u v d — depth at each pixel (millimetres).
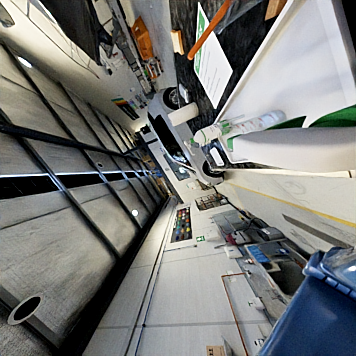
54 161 3302
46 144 3334
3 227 1903
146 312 1908
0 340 1436
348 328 173
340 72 151
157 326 1706
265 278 1822
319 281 234
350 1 132
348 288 191
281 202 1610
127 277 2864
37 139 3091
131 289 2485
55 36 4156
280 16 172
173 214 5996
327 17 138
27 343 1581
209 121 676
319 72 180
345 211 905
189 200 7315
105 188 4595
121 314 2051
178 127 2666
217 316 1587
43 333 1662
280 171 376
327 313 190
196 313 1698
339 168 52
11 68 3670
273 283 1437
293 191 1292
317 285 227
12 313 1445
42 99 4172
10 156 2479
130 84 7136
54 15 2152
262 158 77
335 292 214
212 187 6887
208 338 1419
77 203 3137
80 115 5854
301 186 1156
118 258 3477
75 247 2645
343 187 829
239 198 3402
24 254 1950
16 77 3661
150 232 4927
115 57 5444
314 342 171
